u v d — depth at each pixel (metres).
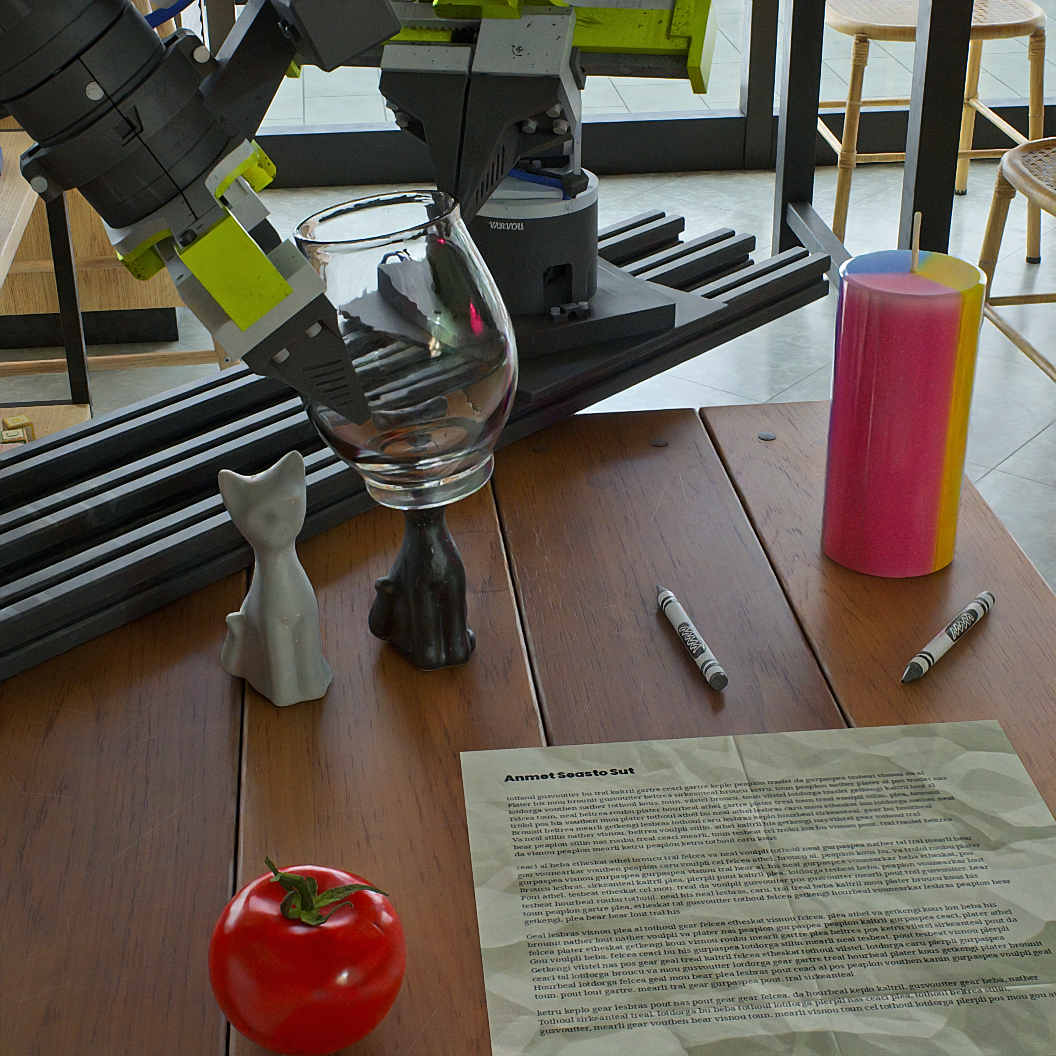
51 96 0.616
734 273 1.236
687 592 0.917
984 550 0.954
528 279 1.104
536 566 0.942
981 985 0.663
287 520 0.793
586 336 1.107
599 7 0.762
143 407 1.048
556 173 1.122
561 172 1.124
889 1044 0.637
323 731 0.811
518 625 0.891
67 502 0.946
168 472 0.973
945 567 0.938
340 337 0.646
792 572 0.935
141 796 0.769
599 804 0.761
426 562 0.833
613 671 0.853
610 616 0.897
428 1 0.774
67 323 2.537
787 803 0.760
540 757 0.791
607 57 0.759
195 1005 0.657
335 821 0.753
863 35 3.346
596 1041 0.639
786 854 0.731
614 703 0.829
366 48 0.605
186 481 0.978
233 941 0.612
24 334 3.189
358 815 0.756
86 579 0.871
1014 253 3.595
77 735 0.809
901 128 4.099
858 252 3.608
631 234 1.309
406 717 0.820
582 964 0.674
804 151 3.404
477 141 0.751
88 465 1.008
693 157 4.076
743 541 0.965
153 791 0.772
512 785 0.773
